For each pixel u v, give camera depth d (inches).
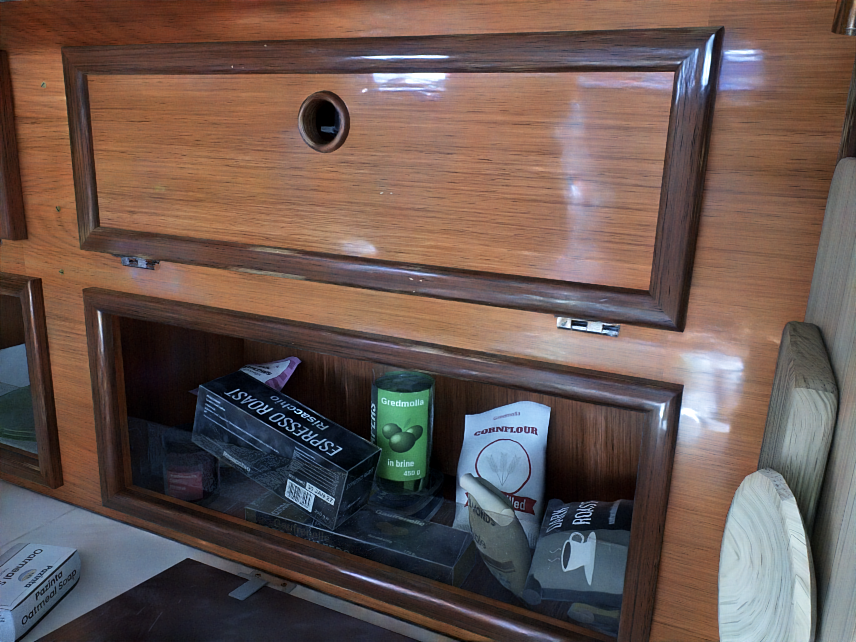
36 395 28.88
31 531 28.31
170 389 33.10
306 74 20.25
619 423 29.59
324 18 20.20
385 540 25.25
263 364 36.68
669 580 19.43
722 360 17.56
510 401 31.54
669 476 18.28
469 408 32.42
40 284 27.99
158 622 21.97
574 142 17.44
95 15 23.83
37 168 26.70
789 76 15.63
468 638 22.82
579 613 22.24
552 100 17.44
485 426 30.96
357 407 34.98
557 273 18.36
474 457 29.48
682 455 18.51
